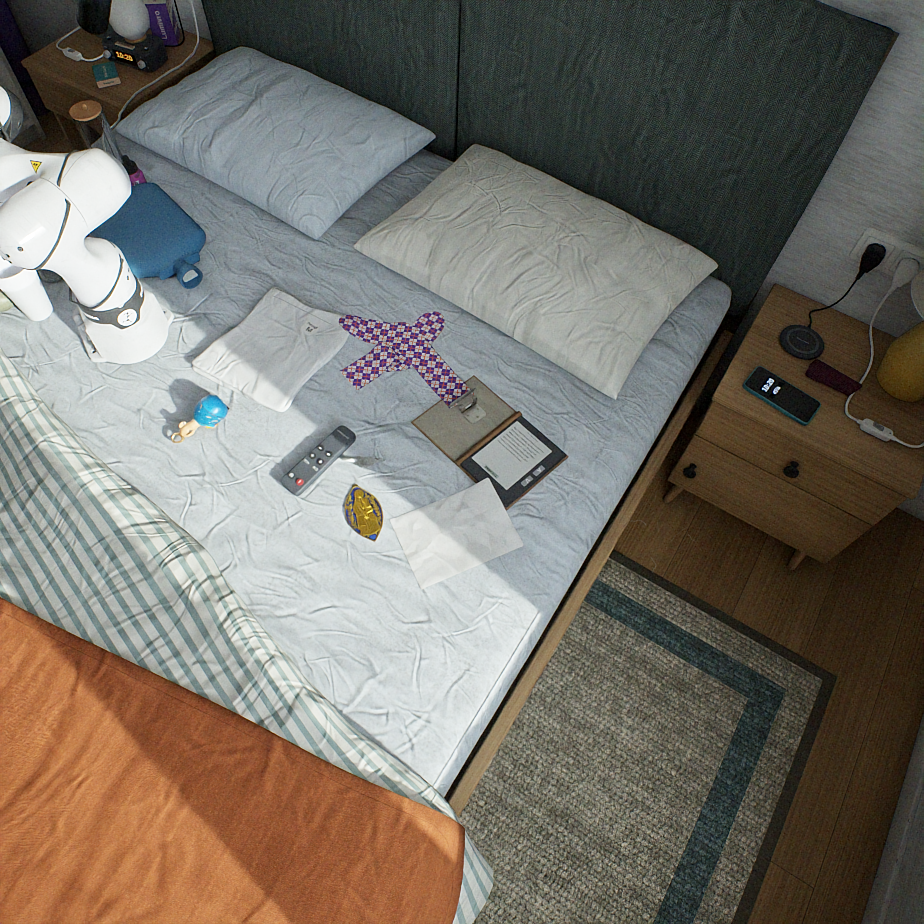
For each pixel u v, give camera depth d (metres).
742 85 1.285
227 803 0.949
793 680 1.681
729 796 1.547
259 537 1.234
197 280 1.525
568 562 1.237
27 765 0.965
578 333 1.356
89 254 1.201
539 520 1.266
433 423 1.358
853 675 1.695
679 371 1.453
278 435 1.339
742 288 1.622
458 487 1.296
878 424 1.405
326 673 1.118
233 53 1.815
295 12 1.737
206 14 1.927
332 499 1.275
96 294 1.266
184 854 0.917
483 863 1.063
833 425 1.426
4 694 1.012
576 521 1.267
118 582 1.112
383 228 1.507
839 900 1.452
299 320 1.462
